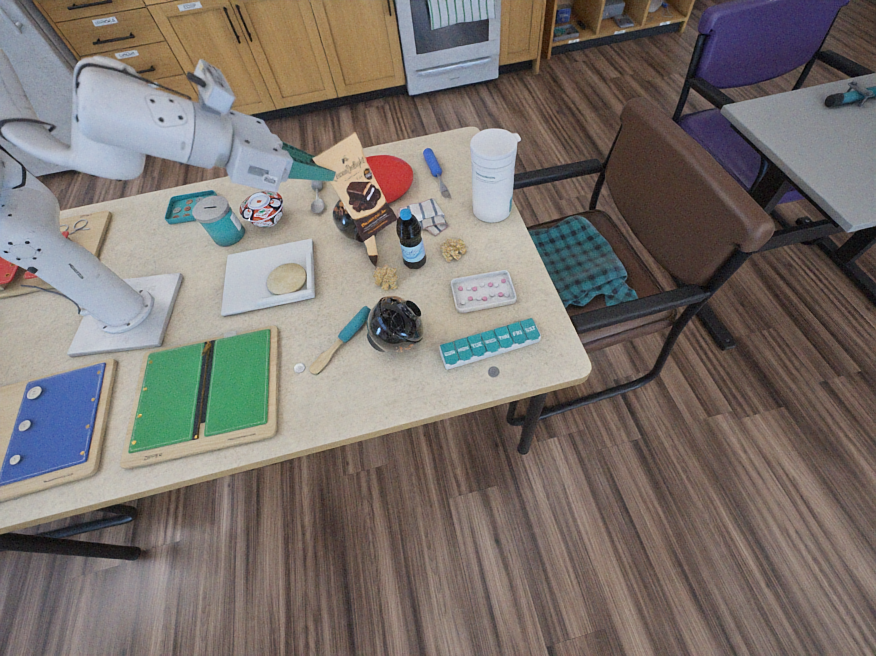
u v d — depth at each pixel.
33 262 0.782
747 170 1.548
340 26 2.355
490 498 1.432
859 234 1.728
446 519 1.405
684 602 1.244
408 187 1.173
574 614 1.245
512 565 1.322
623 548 1.328
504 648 1.213
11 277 1.055
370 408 0.851
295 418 0.849
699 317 1.744
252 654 1.243
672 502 1.389
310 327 0.966
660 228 1.180
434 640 1.234
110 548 1.298
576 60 2.905
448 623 1.253
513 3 2.469
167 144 0.497
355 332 0.936
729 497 1.386
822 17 1.540
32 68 2.090
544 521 1.383
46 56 2.065
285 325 0.973
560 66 2.877
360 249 1.086
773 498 1.377
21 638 1.302
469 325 0.941
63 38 2.106
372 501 1.451
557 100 2.663
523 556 1.334
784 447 1.459
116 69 0.480
